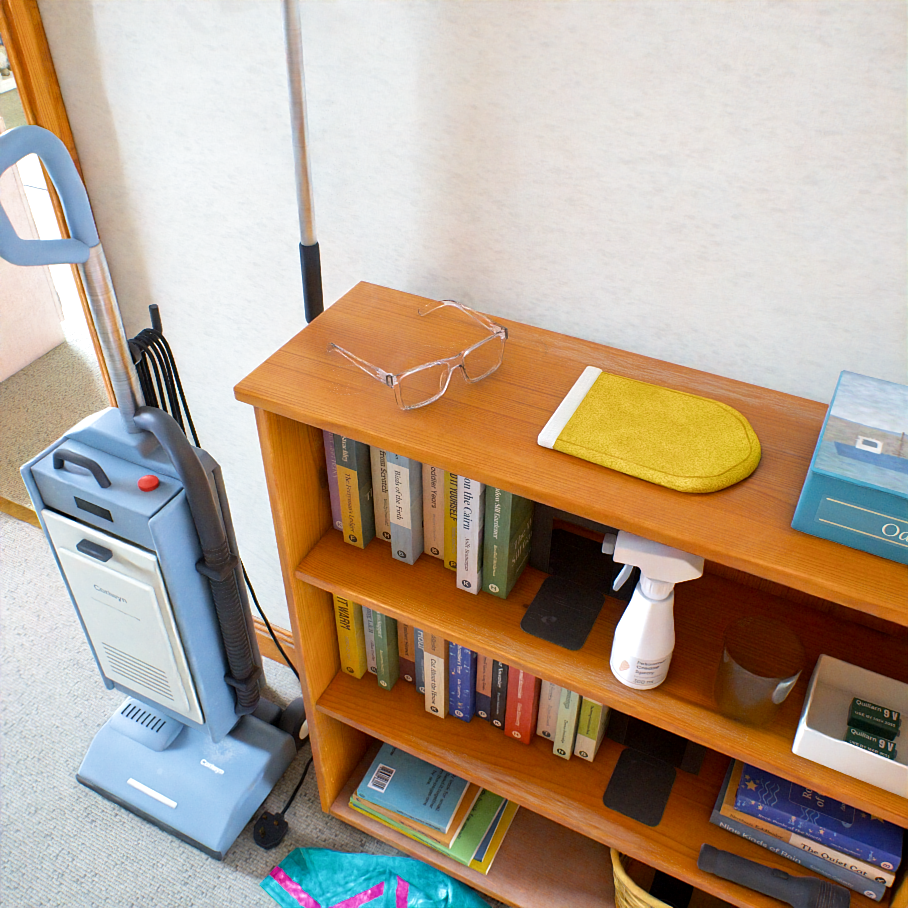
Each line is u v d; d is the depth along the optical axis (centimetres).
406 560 108.7
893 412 76.3
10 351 245.6
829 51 74.2
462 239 101.2
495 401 89.1
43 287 249.2
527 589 106.0
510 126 90.8
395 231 104.8
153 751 151.0
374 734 122.7
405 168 99.3
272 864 144.4
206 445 147.0
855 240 81.8
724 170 83.6
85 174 123.3
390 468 100.4
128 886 141.6
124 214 124.3
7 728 163.2
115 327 107.4
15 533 201.3
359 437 86.3
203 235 119.6
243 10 97.3
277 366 93.6
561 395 90.0
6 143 88.0
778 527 75.7
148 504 111.7
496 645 99.7
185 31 102.3
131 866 144.0
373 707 125.0
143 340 114.1
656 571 86.3
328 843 147.1
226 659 133.7
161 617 121.6
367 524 109.6
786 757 89.3
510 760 118.9
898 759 88.9
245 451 143.0
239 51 100.5
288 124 103.1
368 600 104.8
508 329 99.4
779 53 75.9
